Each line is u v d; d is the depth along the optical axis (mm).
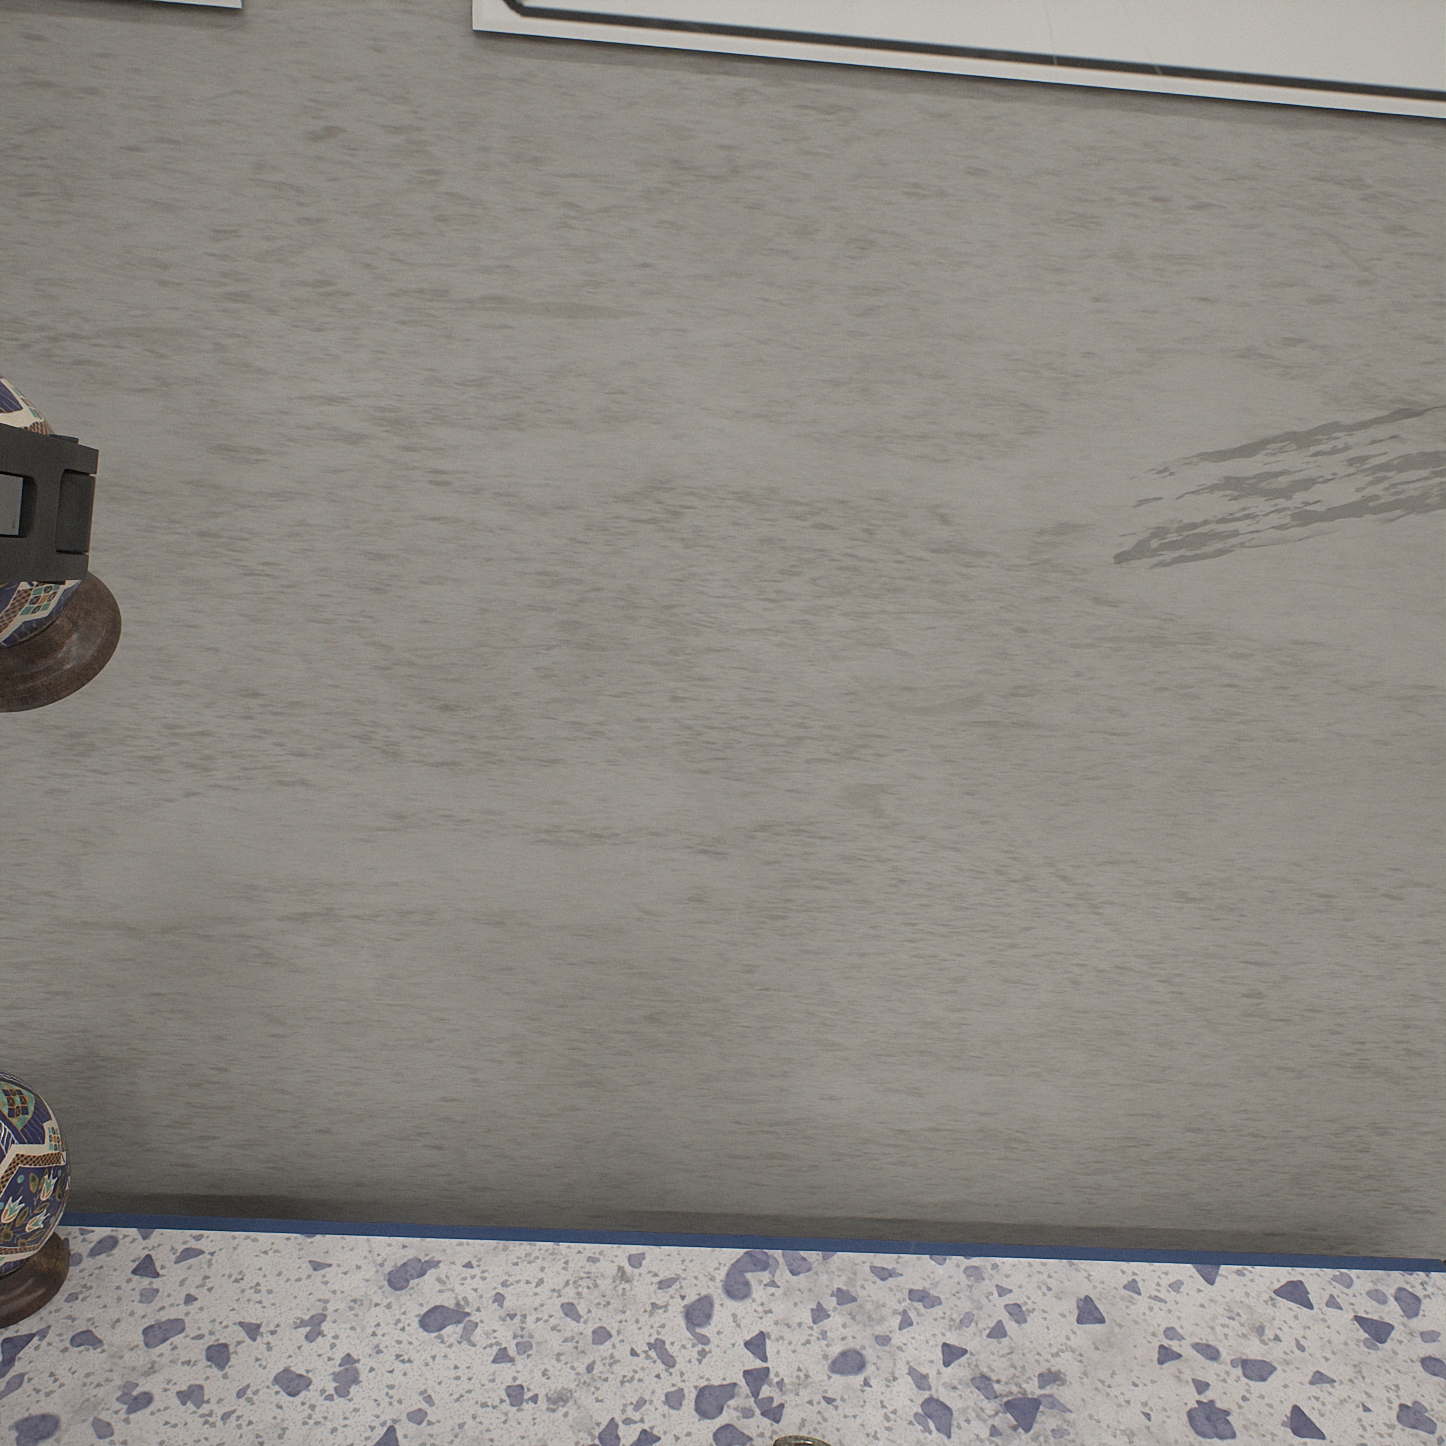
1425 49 389
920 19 381
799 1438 456
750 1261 531
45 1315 484
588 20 379
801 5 379
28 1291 483
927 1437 470
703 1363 489
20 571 215
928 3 380
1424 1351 519
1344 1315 532
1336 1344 519
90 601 344
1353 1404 496
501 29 379
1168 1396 492
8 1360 467
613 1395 474
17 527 212
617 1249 531
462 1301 504
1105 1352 507
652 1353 491
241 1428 452
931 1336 507
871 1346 501
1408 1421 491
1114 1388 493
